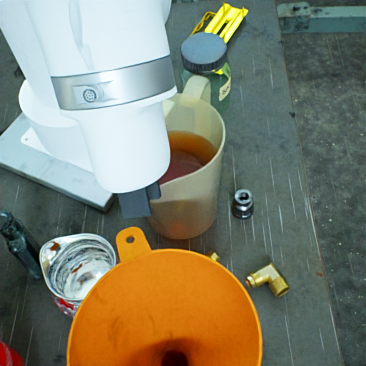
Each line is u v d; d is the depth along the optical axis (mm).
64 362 524
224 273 369
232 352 366
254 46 771
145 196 317
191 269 387
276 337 521
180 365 456
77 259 570
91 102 269
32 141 667
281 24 1812
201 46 625
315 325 525
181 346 413
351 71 1895
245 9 821
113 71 268
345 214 1556
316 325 525
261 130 678
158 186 346
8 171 670
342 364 503
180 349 415
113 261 506
